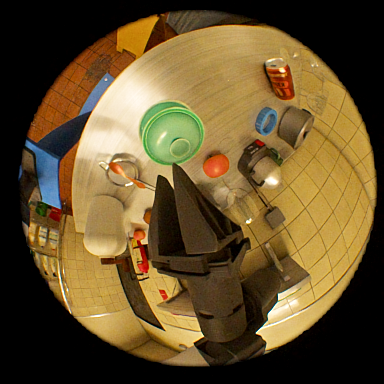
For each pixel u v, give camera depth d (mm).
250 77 105
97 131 92
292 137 234
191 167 281
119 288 698
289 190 353
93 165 128
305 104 225
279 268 197
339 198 143
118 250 157
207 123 188
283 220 311
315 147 282
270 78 92
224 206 490
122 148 146
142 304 514
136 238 413
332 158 193
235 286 53
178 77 89
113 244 146
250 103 168
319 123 214
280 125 257
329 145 205
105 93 56
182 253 63
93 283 410
